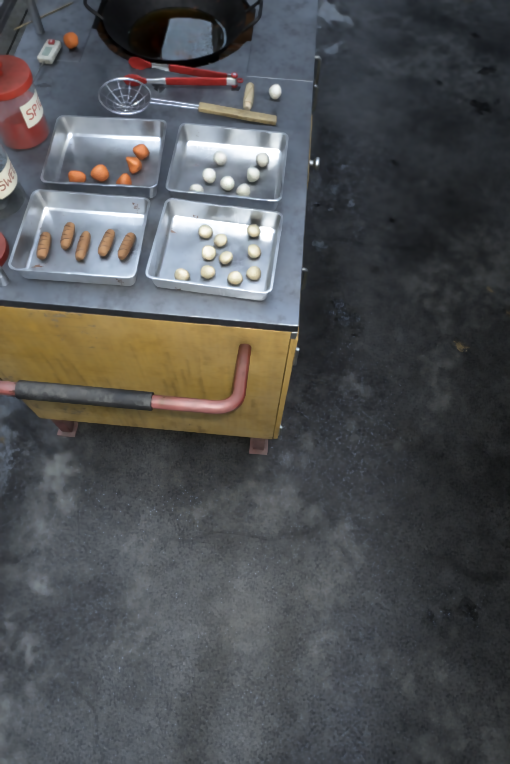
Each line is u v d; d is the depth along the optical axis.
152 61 1.296
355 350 1.890
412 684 1.449
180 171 1.121
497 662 1.477
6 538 1.583
